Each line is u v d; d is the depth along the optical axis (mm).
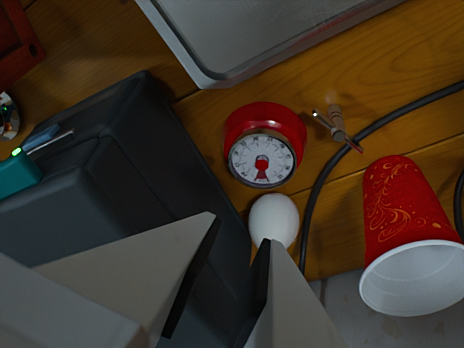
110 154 210
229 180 346
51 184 191
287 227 310
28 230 214
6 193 209
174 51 209
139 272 53
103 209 196
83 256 51
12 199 204
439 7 230
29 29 273
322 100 286
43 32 278
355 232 365
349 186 332
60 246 218
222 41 180
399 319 336
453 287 250
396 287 274
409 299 267
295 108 294
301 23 169
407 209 247
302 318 59
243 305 78
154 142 255
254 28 174
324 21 167
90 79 300
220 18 173
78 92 309
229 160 292
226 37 178
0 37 244
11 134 334
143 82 266
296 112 296
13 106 315
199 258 72
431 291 262
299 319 58
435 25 238
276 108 287
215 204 313
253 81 285
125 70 292
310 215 350
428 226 229
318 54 265
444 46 246
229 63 186
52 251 223
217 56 185
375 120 290
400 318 336
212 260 281
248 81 285
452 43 243
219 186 331
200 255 74
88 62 291
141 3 194
